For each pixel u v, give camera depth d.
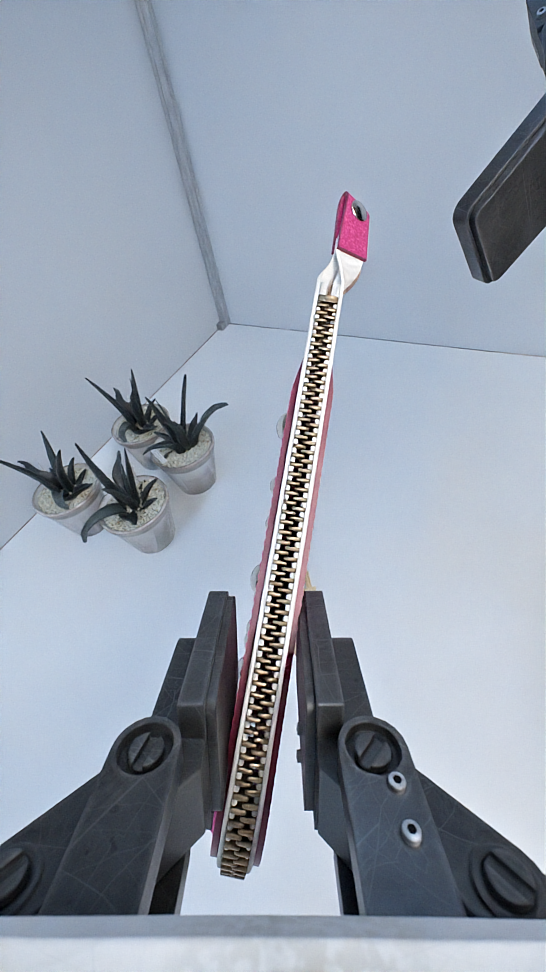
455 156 0.624
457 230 0.115
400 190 0.685
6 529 0.660
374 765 0.065
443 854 0.054
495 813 0.362
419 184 0.668
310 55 0.616
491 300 0.745
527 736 0.394
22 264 0.587
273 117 0.692
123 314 0.768
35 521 0.689
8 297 0.581
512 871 0.055
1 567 0.633
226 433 0.767
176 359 0.934
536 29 0.121
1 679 0.512
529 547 0.522
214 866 0.366
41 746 0.454
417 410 0.729
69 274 0.654
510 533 0.539
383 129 0.639
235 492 0.664
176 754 0.067
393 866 0.052
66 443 0.723
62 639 0.536
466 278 0.737
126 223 0.728
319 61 0.616
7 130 0.536
